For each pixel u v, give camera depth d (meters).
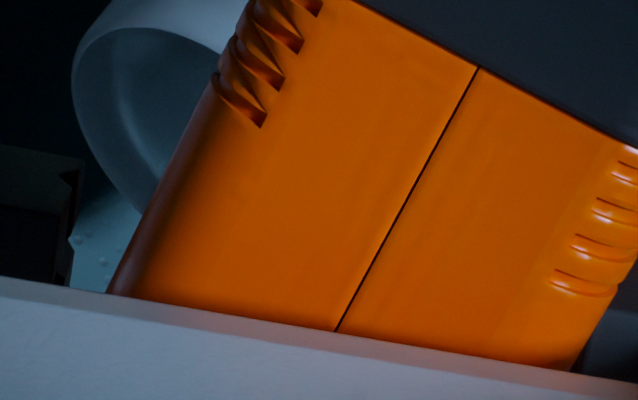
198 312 0.124
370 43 0.127
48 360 0.112
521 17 0.124
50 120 0.401
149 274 0.136
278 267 0.133
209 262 0.134
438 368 0.121
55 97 0.405
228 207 0.132
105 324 0.118
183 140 0.136
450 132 0.128
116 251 0.390
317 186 0.131
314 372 0.117
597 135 0.126
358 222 0.131
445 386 0.118
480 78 0.127
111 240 0.391
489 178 0.128
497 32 0.125
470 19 0.125
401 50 0.127
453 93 0.127
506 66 0.125
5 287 0.121
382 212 0.130
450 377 0.119
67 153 0.399
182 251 0.134
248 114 0.131
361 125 0.129
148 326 0.119
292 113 0.130
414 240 0.131
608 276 0.131
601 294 0.133
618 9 0.123
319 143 0.130
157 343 0.117
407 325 0.132
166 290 0.135
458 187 0.129
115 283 0.140
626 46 0.124
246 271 0.133
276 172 0.131
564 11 0.124
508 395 0.119
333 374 0.117
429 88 0.127
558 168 0.127
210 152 0.133
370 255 0.131
